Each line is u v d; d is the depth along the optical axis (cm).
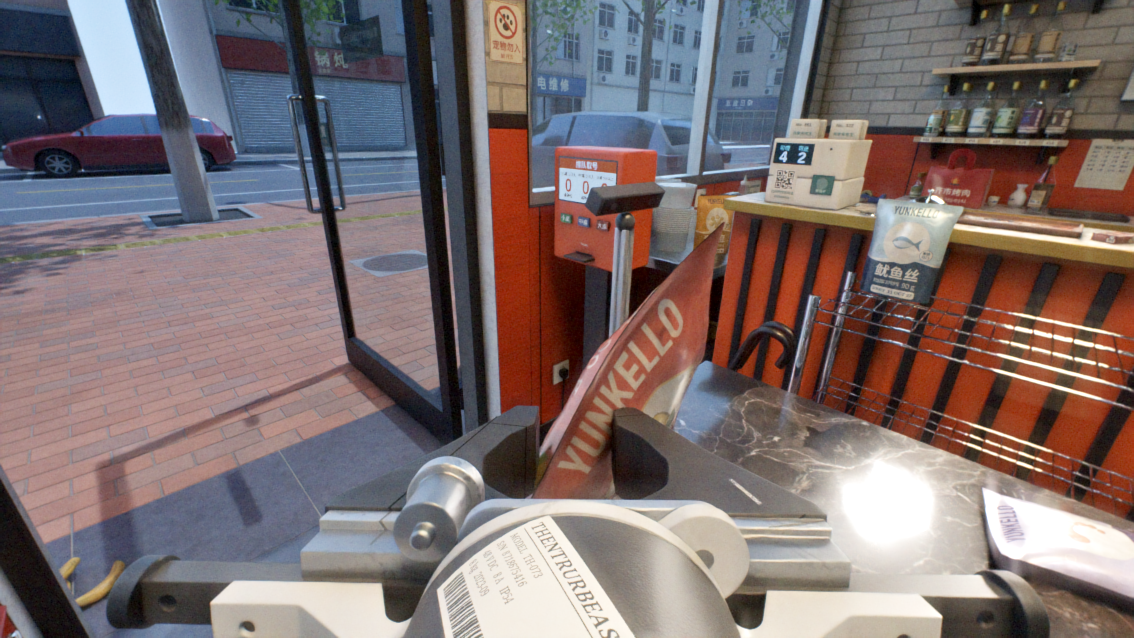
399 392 216.5
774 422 83.2
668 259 155.7
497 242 151.0
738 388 93.9
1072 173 238.4
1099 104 226.5
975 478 70.7
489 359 170.4
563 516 7.3
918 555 57.6
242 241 513.9
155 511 159.9
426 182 150.7
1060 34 221.9
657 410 20.7
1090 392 91.3
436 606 6.3
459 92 137.0
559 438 17.0
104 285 371.7
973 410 105.4
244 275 402.4
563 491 16.7
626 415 17.1
